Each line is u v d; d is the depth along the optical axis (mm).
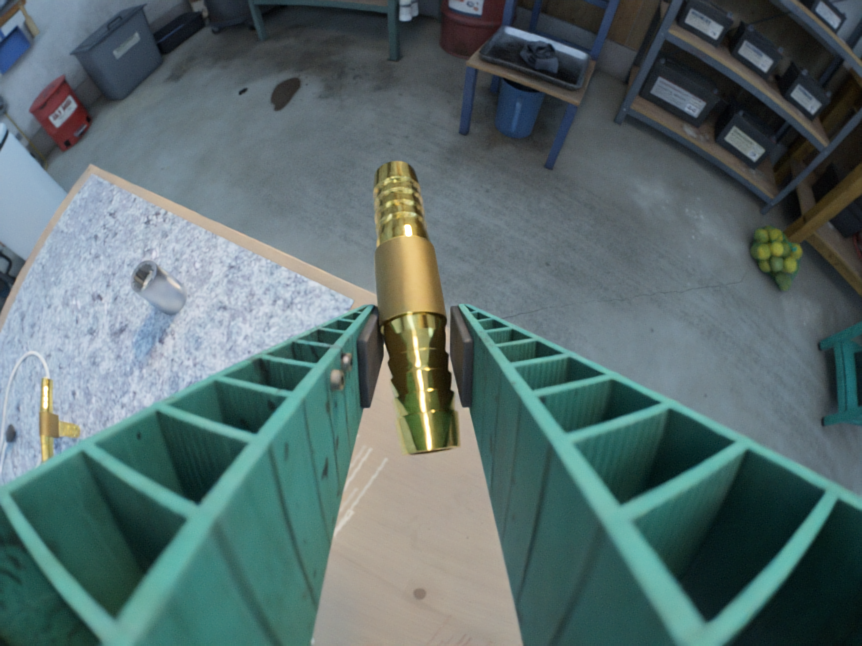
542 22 1472
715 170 1372
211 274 275
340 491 50
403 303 83
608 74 1565
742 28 781
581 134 1359
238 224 1146
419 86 1418
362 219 1162
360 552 213
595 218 1207
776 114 1150
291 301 270
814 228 1026
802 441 940
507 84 1108
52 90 992
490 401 53
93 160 1289
